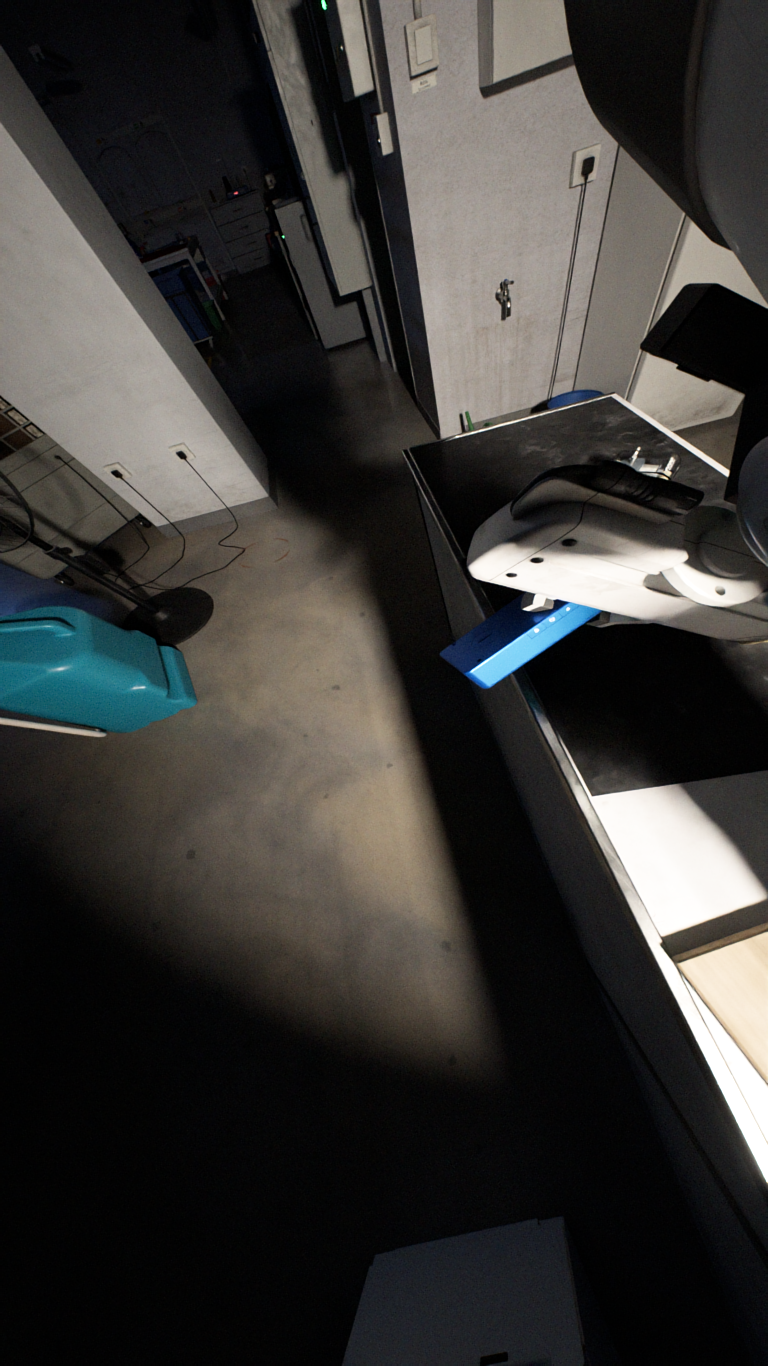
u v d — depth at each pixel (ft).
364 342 11.876
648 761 1.137
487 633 0.965
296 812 4.157
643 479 0.439
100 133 17.909
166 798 4.589
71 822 4.686
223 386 12.427
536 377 6.638
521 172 4.467
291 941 3.504
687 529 0.556
